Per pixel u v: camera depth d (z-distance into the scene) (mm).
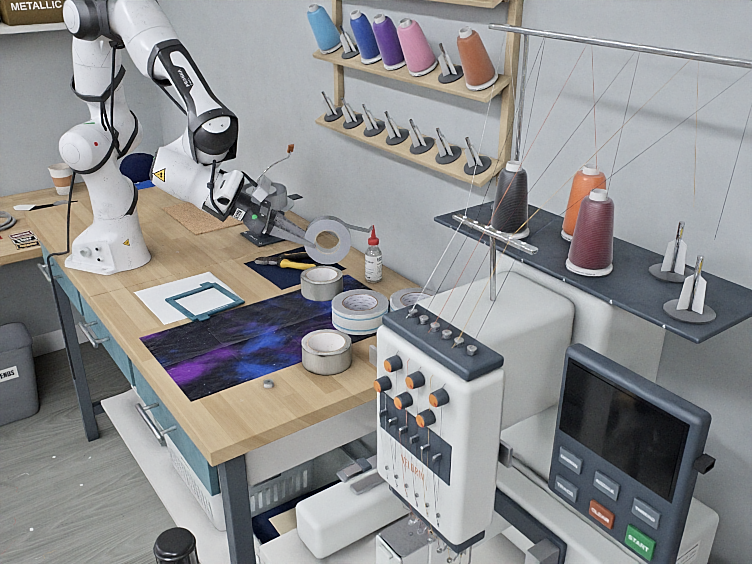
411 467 942
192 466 1458
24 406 2805
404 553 1051
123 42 1637
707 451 1281
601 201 974
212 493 1394
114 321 1681
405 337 887
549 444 1133
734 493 1257
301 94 2117
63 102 2924
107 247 1887
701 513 1114
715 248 1165
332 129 1874
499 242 1117
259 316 1699
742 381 1188
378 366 944
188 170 1486
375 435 2298
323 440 1498
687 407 750
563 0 1280
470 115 1553
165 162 1475
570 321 1001
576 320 1017
